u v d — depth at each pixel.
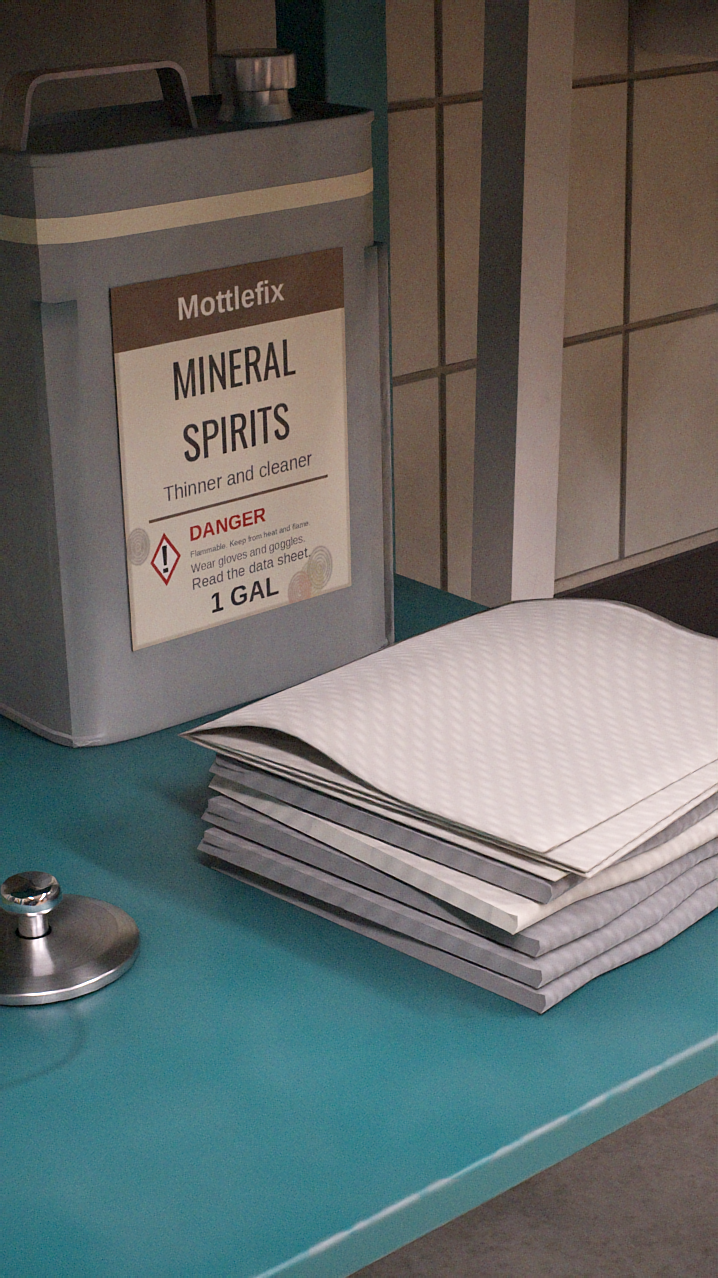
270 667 0.897
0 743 0.860
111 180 0.786
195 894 0.736
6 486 0.838
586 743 0.712
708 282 1.352
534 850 0.641
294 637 0.902
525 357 1.054
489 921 0.656
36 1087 0.626
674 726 0.725
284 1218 0.564
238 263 0.833
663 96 1.283
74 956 0.682
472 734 0.717
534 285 1.046
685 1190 0.930
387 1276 0.880
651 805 0.672
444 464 1.248
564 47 1.018
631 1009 0.659
